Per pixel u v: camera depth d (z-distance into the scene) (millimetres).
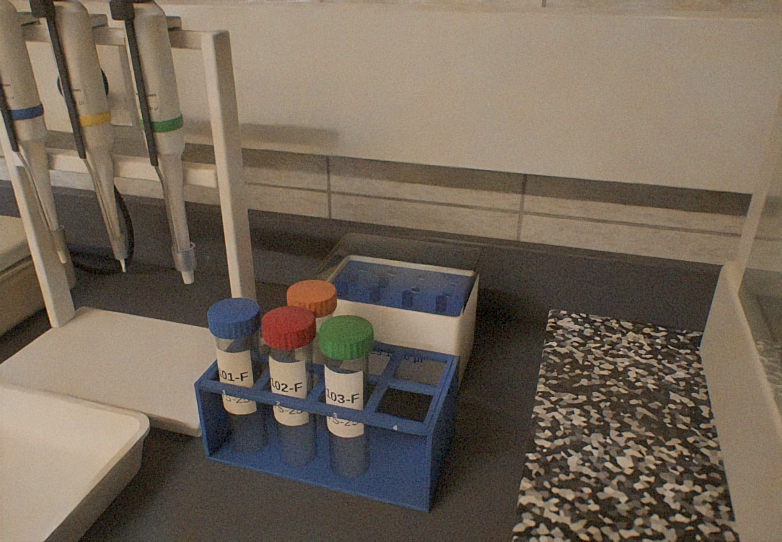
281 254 705
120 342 603
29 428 503
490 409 533
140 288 720
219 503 447
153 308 682
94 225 768
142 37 432
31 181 525
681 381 440
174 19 459
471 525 429
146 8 428
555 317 514
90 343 602
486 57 538
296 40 581
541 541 325
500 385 561
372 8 555
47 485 460
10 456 486
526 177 623
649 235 612
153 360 577
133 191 776
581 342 483
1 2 465
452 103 564
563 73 526
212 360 577
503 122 558
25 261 641
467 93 556
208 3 608
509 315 653
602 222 620
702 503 346
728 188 526
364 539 420
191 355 584
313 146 622
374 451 485
